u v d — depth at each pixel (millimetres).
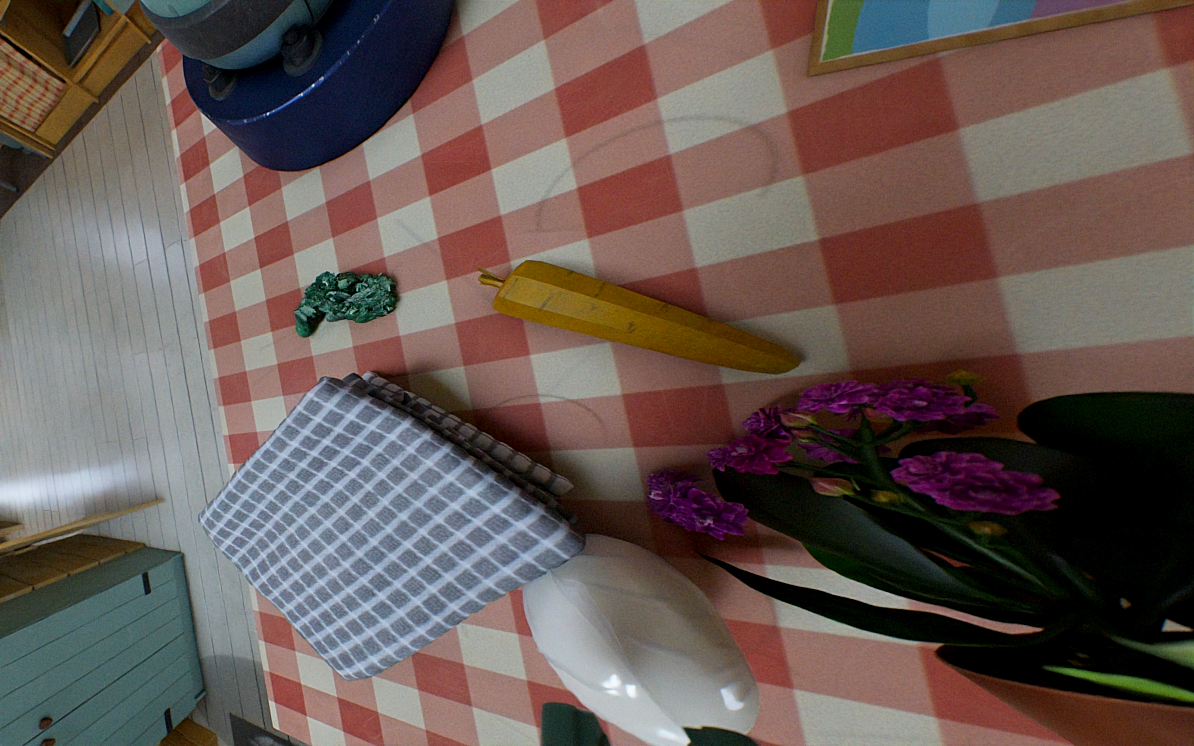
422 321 191
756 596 132
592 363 154
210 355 279
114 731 1173
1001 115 101
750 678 86
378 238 201
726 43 128
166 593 1419
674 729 81
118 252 1659
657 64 137
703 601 100
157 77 1436
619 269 147
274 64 174
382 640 138
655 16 137
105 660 1188
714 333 120
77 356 1924
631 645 90
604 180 148
